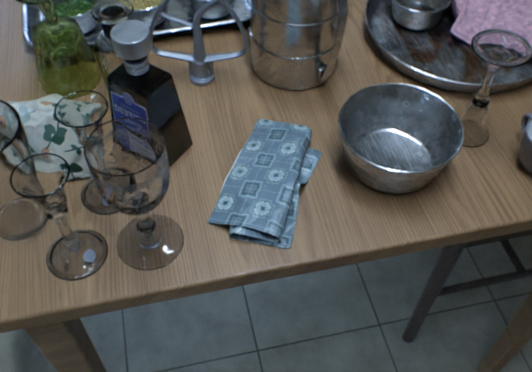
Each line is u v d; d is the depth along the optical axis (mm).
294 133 726
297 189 673
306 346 1368
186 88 810
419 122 739
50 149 698
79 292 615
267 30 743
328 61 752
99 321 1405
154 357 1350
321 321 1407
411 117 742
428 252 1528
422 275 1486
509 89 802
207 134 756
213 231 663
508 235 1085
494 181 710
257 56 794
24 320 601
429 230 665
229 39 876
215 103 791
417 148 740
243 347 1366
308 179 708
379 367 1338
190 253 645
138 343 1371
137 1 893
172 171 718
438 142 722
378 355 1355
